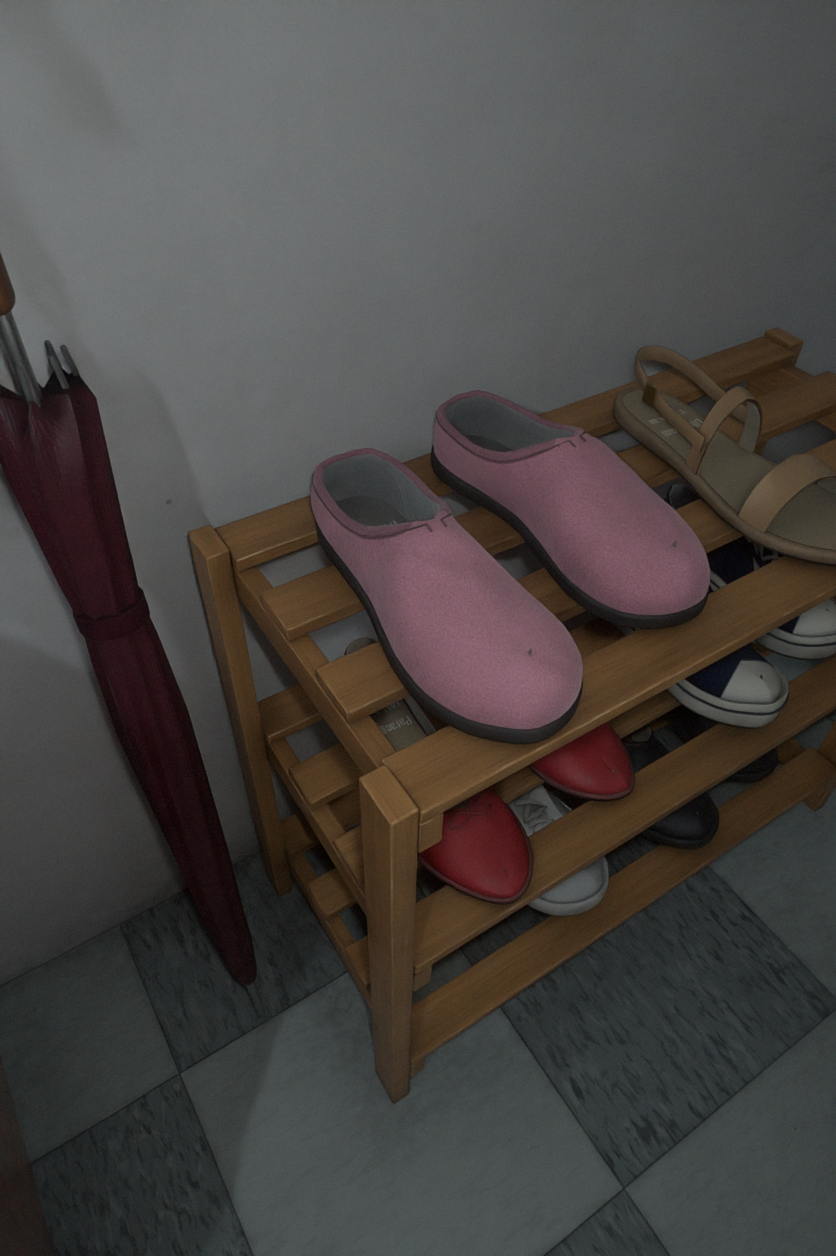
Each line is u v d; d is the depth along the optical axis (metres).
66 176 0.444
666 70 0.609
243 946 0.758
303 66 0.474
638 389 0.720
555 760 0.686
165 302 0.515
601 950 0.895
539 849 0.653
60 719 0.679
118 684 0.558
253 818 0.861
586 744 0.690
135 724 0.581
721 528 0.613
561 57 0.557
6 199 0.436
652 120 0.630
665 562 0.514
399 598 0.484
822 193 0.790
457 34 0.510
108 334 0.508
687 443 0.666
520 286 0.660
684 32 0.597
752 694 0.714
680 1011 0.852
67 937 0.870
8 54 0.400
